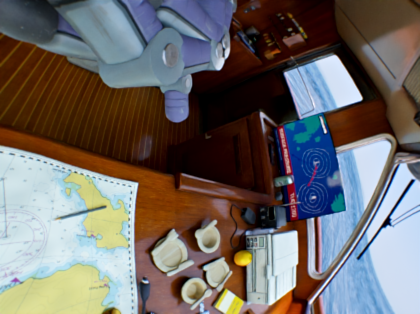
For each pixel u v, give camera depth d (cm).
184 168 171.6
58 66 122.8
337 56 157.9
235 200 95.0
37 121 105.0
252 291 79.1
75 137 127.8
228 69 215.8
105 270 42.4
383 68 96.5
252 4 184.9
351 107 134.7
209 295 60.6
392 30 78.3
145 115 186.3
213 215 81.8
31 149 37.4
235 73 222.1
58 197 40.2
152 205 62.4
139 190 60.6
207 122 245.1
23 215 32.8
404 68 70.5
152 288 50.2
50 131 111.7
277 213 100.0
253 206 106.2
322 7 174.2
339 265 102.2
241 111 217.4
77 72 135.9
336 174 114.8
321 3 176.6
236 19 207.1
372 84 124.6
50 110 113.7
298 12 190.2
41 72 112.4
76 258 38.1
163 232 61.9
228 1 8.6
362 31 103.7
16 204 32.6
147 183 63.6
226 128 155.6
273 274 77.2
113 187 54.1
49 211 37.2
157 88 207.5
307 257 124.7
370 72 119.8
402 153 91.5
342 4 116.8
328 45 160.6
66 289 34.4
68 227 39.6
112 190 53.6
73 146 48.4
